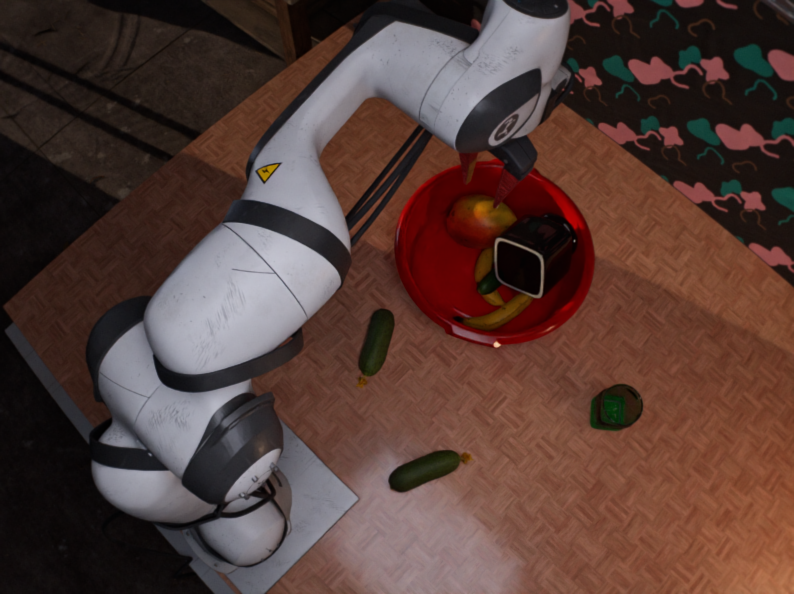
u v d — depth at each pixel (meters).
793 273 1.285
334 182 1.418
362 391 1.245
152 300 0.483
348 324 1.296
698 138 1.244
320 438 1.213
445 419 1.223
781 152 1.098
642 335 1.279
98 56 2.483
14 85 2.445
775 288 1.313
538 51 0.550
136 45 2.497
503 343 1.141
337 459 1.198
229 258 0.471
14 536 1.792
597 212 1.384
